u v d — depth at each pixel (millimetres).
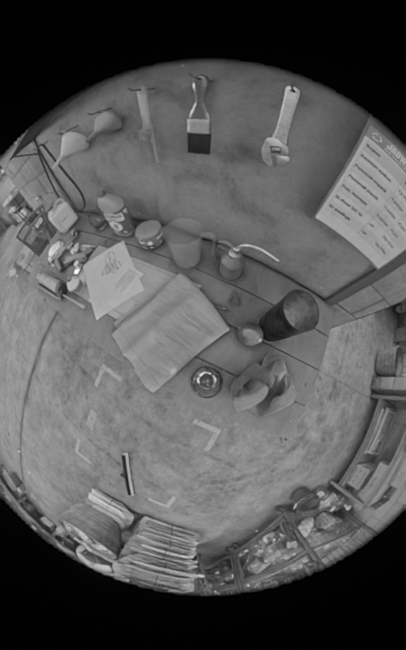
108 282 549
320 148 125
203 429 1167
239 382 441
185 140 220
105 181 407
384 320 1415
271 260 542
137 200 498
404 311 1251
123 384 1226
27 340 1257
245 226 453
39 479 742
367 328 1380
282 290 559
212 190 367
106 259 573
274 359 479
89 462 1014
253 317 535
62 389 1175
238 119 135
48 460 918
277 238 435
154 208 522
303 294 356
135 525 796
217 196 383
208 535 815
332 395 1225
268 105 77
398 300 310
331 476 995
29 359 1209
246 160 239
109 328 517
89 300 533
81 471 966
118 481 992
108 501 826
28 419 1024
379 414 967
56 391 1163
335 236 305
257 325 465
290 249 447
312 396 1228
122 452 1083
